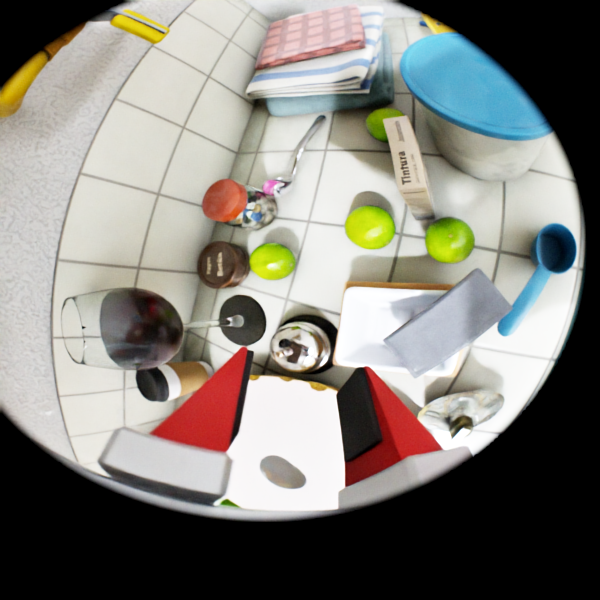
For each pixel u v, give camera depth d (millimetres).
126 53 242
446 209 249
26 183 215
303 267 336
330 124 342
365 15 243
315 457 238
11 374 210
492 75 119
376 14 231
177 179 358
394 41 288
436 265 249
